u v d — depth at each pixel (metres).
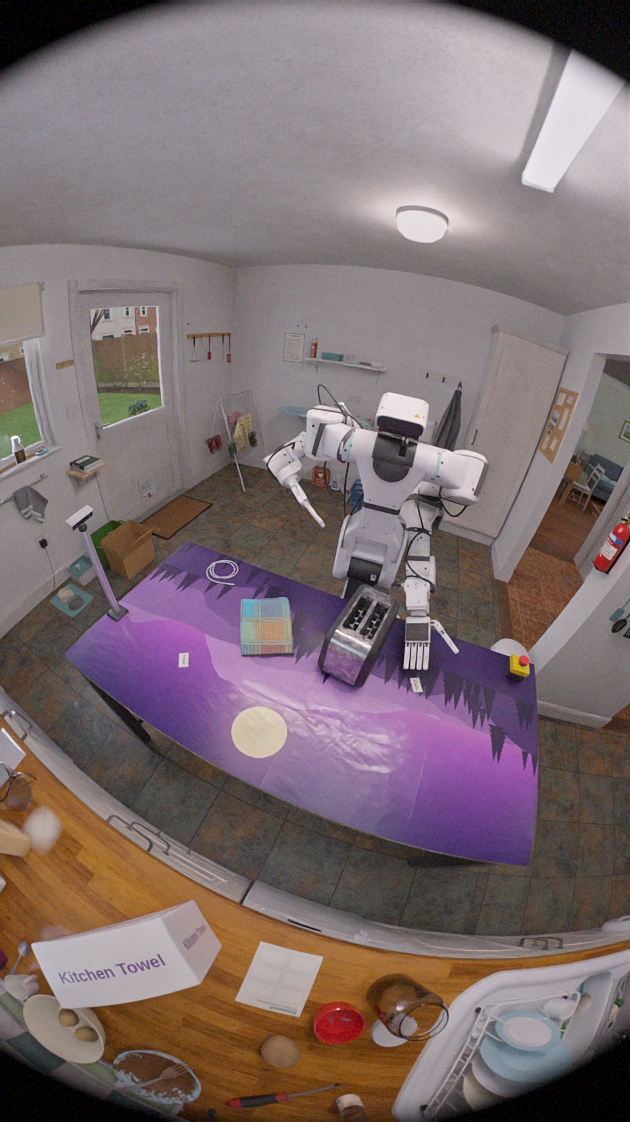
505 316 1.979
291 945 0.316
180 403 2.763
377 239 1.397
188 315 2.331
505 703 0.855
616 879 0.655
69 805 0.453
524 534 2.289
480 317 2.081
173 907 0.320
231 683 0.870
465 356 2.351
